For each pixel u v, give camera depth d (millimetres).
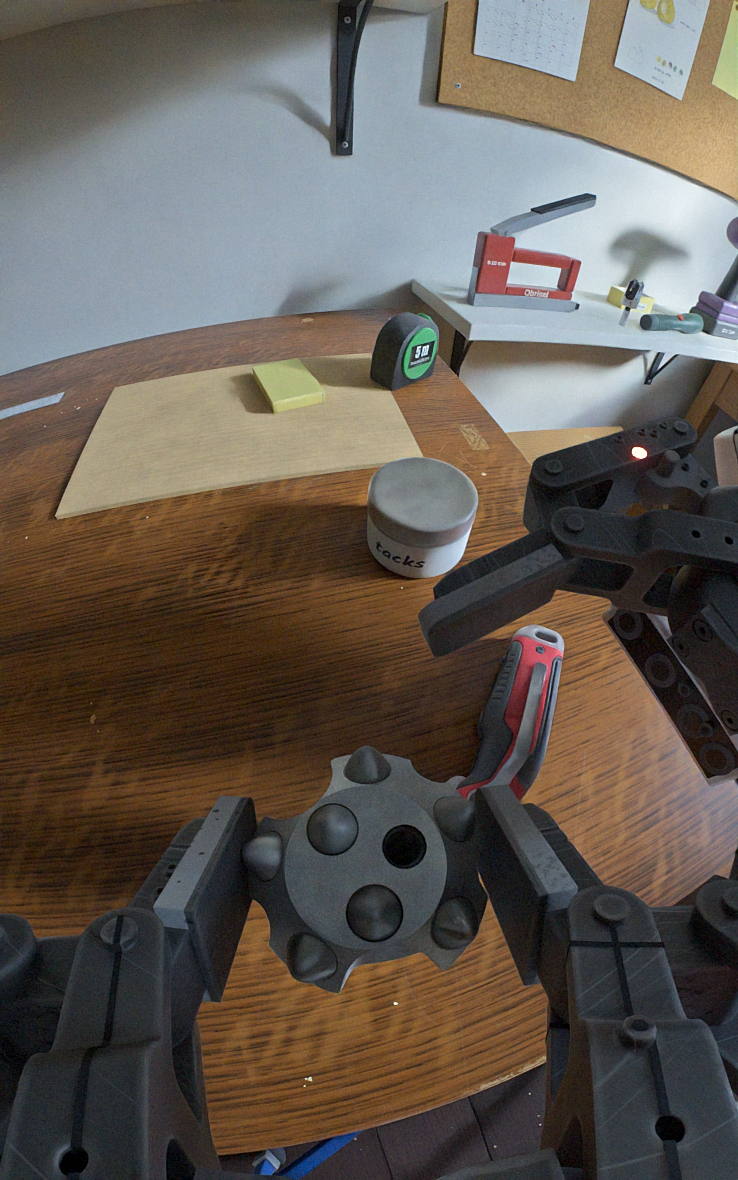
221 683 200
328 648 217
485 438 347
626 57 304
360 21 229
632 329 506
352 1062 103
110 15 189
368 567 252
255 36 255
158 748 176
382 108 353
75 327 452
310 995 119
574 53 303
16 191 292
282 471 297
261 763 178
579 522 94
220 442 317
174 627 217
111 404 358
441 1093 96
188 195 379
